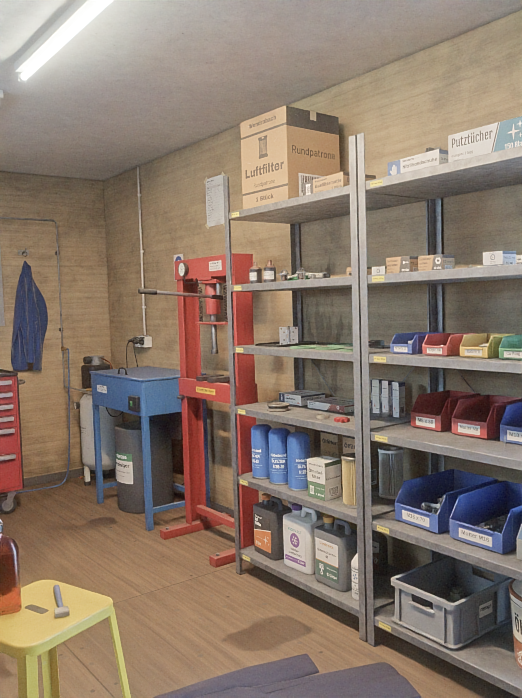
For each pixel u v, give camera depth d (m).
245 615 2.884
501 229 2.543
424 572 2.631
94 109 3.470
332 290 3.316
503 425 2.272
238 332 3.450
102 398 4.423
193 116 3.653
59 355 5.227
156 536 3.912
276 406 3.071
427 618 2.403
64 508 4.519
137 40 2.592
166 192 4.588
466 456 2.191
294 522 3.046
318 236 3.374
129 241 5.092
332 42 2.671
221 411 4.202
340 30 2.555
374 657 2.513
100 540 3.873
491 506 2.492
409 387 2.957
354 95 3.113
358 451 2.588
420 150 2.827
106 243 5.430
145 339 4.864
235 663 2.500
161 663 2.516
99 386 4.449
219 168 4.050
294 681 2.340
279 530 3.176
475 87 2.595
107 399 4.359
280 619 2.838
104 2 2.114
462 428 2.405
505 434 2.268
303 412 3.040
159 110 3.523
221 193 4.045
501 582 2.466
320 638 2.667
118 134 3.984
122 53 2.719
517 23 2.438
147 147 4.329
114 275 5.345
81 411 5.056
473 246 2.647
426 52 2.770
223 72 2.977
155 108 3.485
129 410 4.102
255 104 3.469
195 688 2.268
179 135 4.050
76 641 2.702
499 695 2.249
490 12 2.435
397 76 2.901
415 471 2.959
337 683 2.318
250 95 3.317
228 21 2.444
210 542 3.786
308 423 2.825
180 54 2.749
